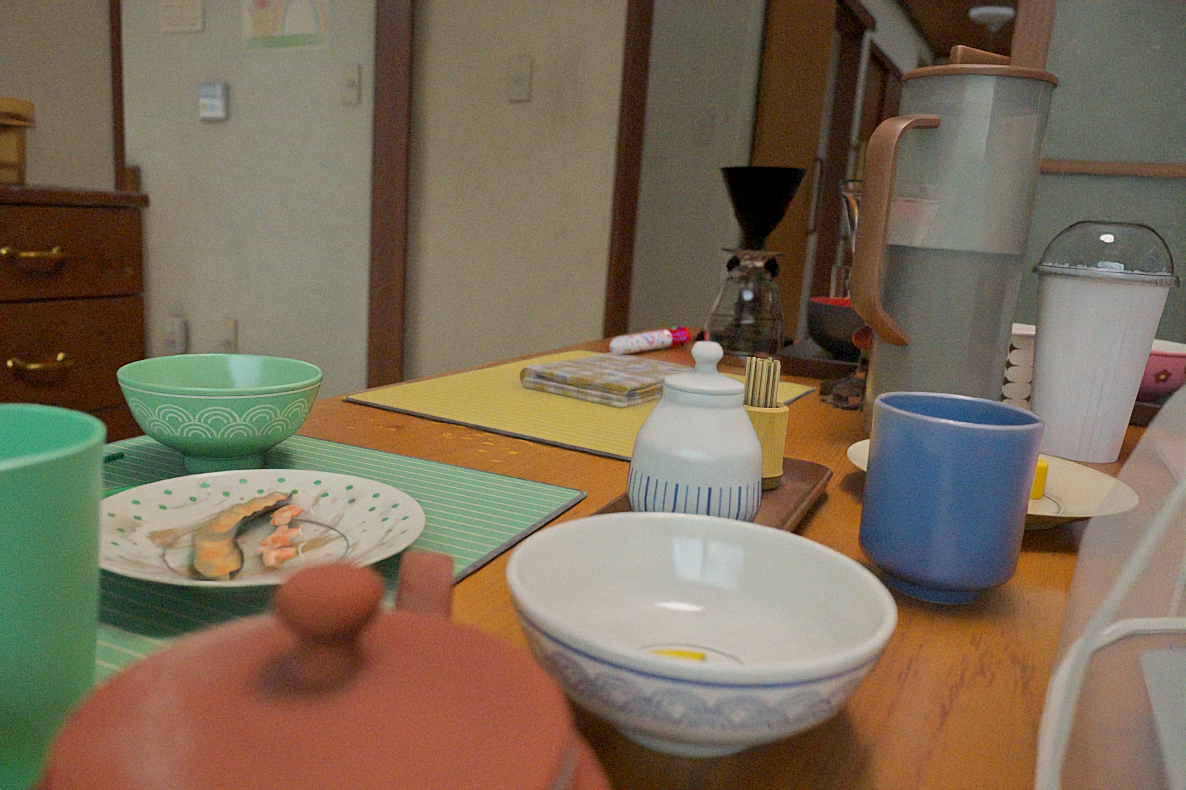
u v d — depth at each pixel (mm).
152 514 380
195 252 3365
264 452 491
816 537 457
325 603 135
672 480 389
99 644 296
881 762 268
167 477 465
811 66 4275
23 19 1771
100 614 317
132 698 141
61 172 1884
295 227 3133
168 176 3370
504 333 2820
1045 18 2018
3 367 1406
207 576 323
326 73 2978
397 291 2929
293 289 3178
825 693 235
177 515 386
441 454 554
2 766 216
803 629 304
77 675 230
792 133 4162
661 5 3676
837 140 5485
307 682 138
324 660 139
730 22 3563
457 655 157
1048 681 325
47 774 126
